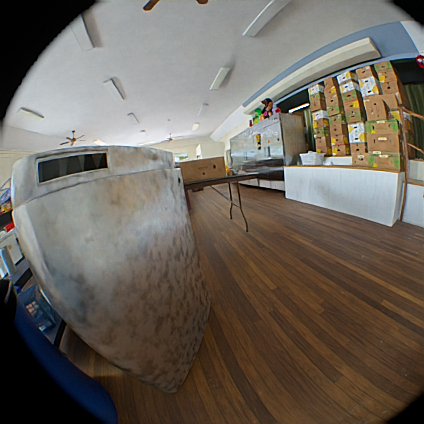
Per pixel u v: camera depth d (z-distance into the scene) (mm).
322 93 2796
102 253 247
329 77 2366
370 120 1435
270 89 3825
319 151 3445
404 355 216
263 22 1259
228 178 1660
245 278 1151
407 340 285
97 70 1248
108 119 3698
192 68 2652
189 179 1522
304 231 1818
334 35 1302
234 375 433
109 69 1458
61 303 114
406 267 789
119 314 247
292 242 1607
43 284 89
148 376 232
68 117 2027
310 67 2292
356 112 2182
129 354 218
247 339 640
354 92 1999
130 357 216
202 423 156
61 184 165
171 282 493
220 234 2014
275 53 2323
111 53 1046
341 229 1709
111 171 306
